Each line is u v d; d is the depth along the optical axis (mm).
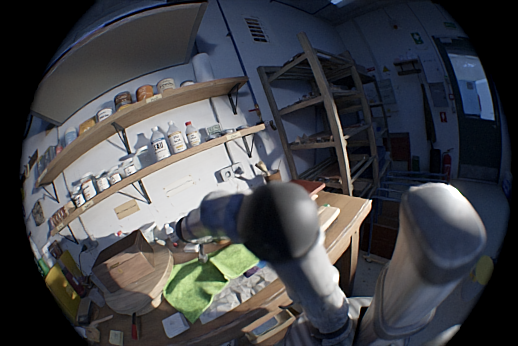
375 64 1505
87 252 366
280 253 136
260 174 1040
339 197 615
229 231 177
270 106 1006
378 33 1130
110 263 248
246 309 266
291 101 1140
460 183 902
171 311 259
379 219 942
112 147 528
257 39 917
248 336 523
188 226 274
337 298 187
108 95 453
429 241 69
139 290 263
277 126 1044
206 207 206
